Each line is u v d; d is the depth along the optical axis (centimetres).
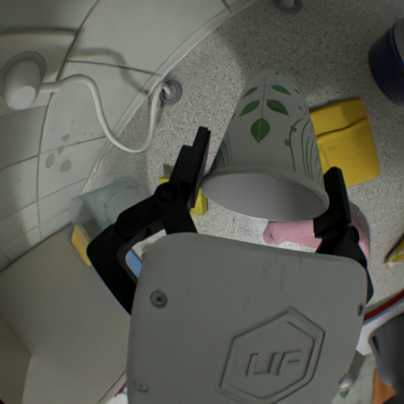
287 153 7.5
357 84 13.8
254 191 14.6
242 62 19.1
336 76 14.8
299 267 5.3
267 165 7.4
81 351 34.3
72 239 50.0
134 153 32.3
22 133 12.0
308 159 7.7
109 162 36.3
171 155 29.2
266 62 17.9
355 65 12.6
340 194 8.5
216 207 29.6
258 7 13.9
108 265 6.7
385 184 16.6
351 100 14.7
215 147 25.8
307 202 11.4
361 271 5.3
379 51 7.6
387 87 10.1
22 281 31.4
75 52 9.7
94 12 6.8
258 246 5.8
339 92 15.6
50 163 21.7
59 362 25.3
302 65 16.2
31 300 31.0
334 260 5.5
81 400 19.4
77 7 5.1
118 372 38.1
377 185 17.4
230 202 14.0
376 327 27.1
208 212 30.7
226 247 5.4
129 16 9.7
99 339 42.2
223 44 18.7
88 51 10.8
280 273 5.1
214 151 26.1
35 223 31.5
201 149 8.8
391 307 24.1
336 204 8.6
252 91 10.6
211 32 18.1
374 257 20.5
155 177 32.4
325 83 16.0
